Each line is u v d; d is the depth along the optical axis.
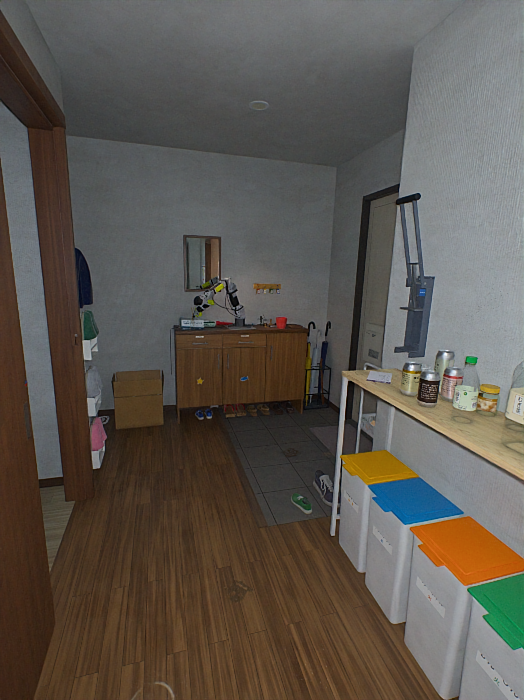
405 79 1.878
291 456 2.698
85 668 1.231
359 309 3.188
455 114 1.392
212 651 1.298
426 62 1.530
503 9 1.189
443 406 1.274
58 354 1.920
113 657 1.269
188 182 3.115
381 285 2.898
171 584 1.570
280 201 3.362
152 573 1.624
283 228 3.424
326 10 1.403
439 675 1.170
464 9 1.337
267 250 3.429
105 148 2.896
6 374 1.013
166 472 2.438
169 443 2.848
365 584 1.598
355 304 3.181
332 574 1.646
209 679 1.209
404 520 1.300
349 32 1.527
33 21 1.483
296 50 1.660
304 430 3.153
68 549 1.749
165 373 3.420
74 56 1.756
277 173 3.300
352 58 1.709
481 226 1.296
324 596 1.532
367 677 1.228
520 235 1.158
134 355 3.307
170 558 1.711
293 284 3.572
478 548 1.167
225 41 1.609
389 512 1.383
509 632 0.901
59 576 1.595
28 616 1.113
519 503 1.191
